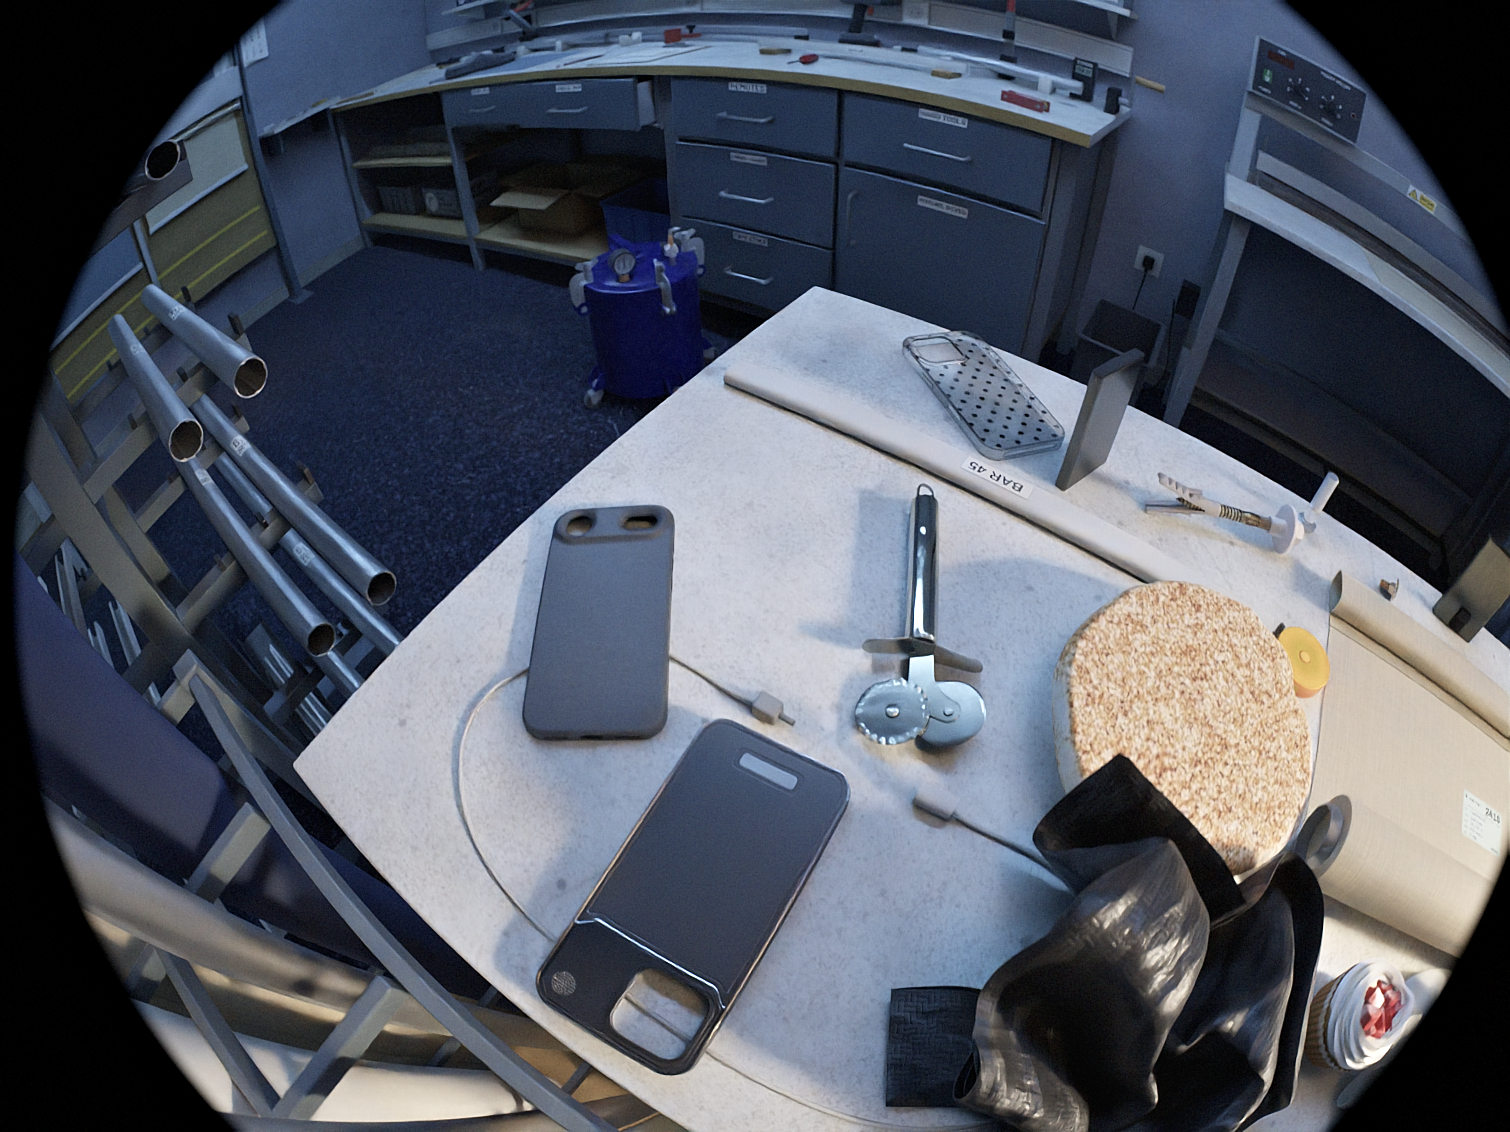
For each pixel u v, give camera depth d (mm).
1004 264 1404
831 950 289
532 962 280
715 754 338
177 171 369
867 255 1589
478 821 323
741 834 313
